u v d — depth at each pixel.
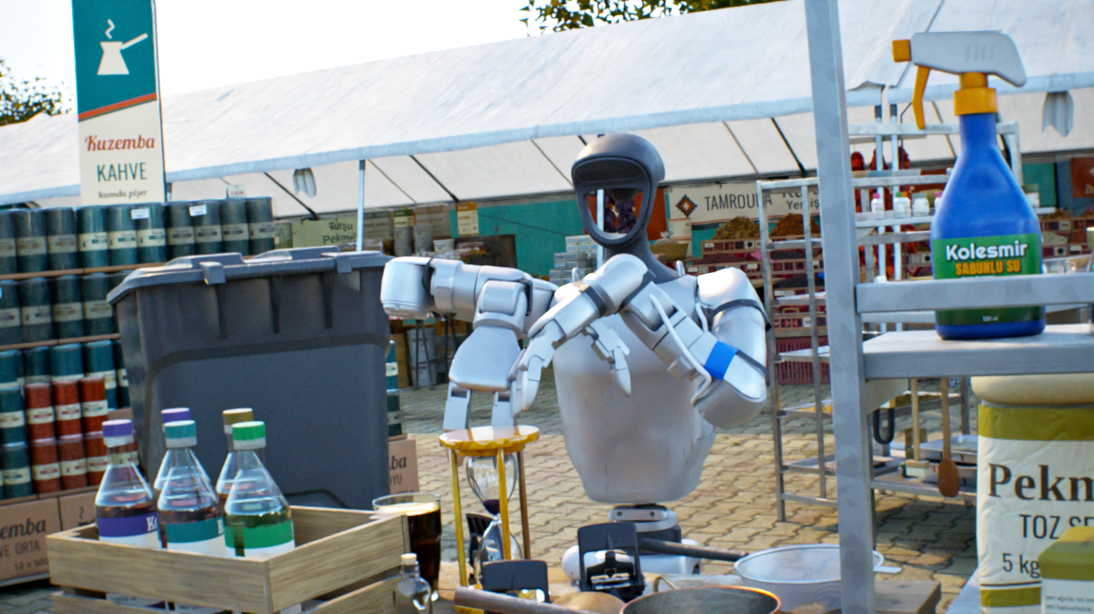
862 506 0.938
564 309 1.580
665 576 1.487
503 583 1.395
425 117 10.779
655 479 1.788
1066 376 1.124
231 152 11.409
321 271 3.129
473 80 11.453
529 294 1.739
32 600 4.857
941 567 4.493
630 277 1.624
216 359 3.147
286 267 3.094
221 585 1.360
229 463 3.151
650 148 1.813
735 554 1.499
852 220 0.941
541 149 14.159
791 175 13.639
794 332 9.923
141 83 7.008
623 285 1.620
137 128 6.990
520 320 1.686
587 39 11.815
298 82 13.130
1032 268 0.961
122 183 6.944
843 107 0.937
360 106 11.807
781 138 13.212
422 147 10.173
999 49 0.967
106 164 6.901
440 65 12.197
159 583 1.407
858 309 0.933
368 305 3.287
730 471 6.649
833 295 0.939
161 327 3.097
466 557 5.249
